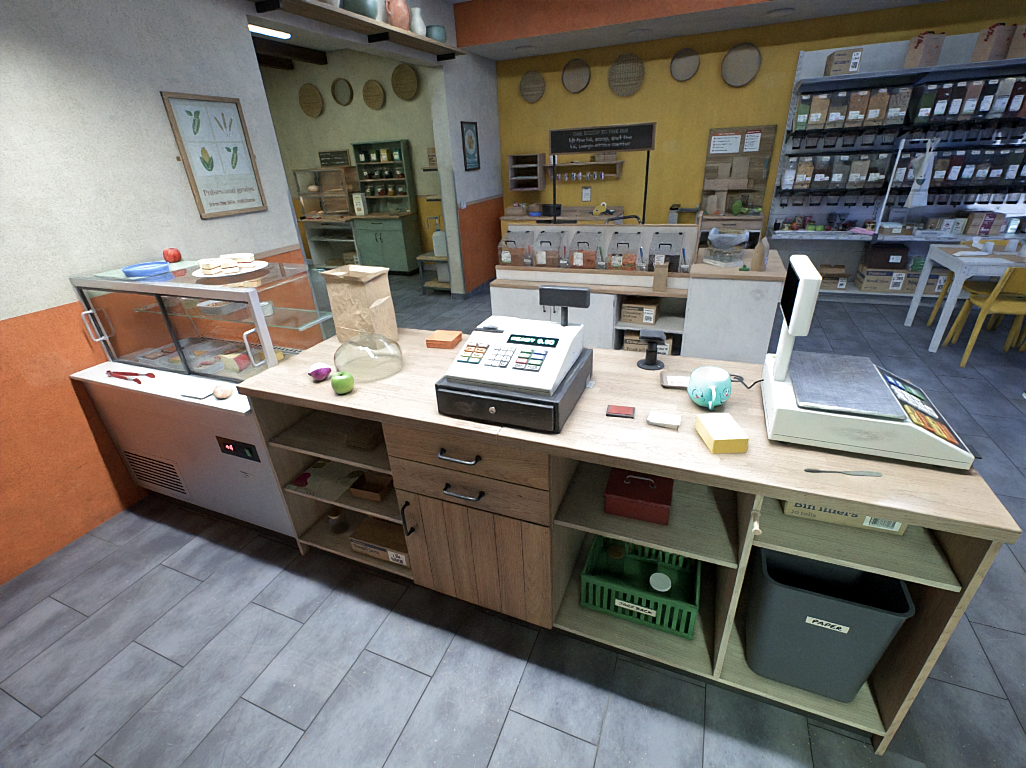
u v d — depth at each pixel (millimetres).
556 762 1408
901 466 1147
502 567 1648
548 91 5759
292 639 1815
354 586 2026
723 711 1510
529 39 4799
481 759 1424
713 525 1434
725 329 3299
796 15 4441
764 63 4873
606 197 6032
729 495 1550
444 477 1560
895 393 1244
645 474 1541
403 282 6896
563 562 1722
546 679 1629
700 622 1676
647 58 5235
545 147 6053
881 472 1131
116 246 2374
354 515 2273
